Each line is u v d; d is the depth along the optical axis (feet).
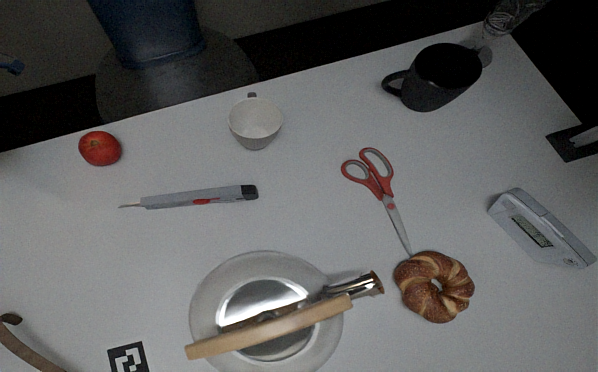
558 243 1.577
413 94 1.871
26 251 1.835
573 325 1.680
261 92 2.082
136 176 1.944
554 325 1.682
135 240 1.840
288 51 5.091
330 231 1.834
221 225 1.854
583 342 1.659
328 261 1.789
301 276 1.382
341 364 1.650
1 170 1.970
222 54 3.999
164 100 3.840
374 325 1.696
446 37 2.168
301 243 1.819
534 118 1.997
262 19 4.932
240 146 1.983
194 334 1.415
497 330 1.679
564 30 5.087
